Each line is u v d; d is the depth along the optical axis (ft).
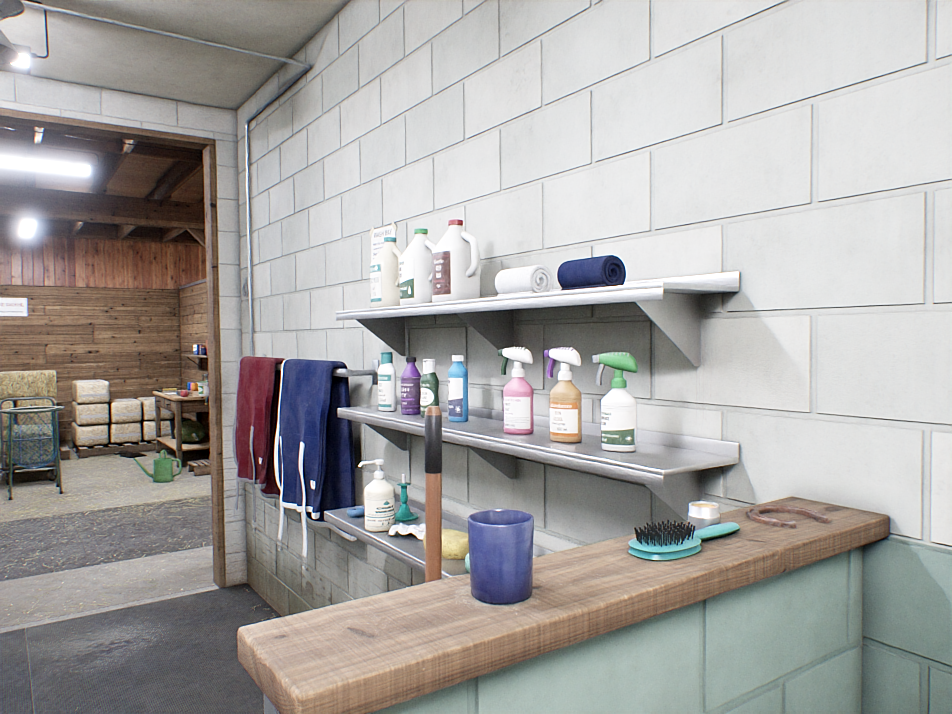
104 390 31.655
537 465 6.709
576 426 5.582
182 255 36.283
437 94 8.042
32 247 32.624
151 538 18.241
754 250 4.734
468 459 7.719
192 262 36.566
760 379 4.723
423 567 6.580
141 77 12.660
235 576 14.726
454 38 7.694
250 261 13.891
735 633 3.490
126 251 34.812
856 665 4.157
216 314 14.374
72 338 33.582
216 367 14.396
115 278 34.566
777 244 4.594
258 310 13.688
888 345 4.040
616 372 5.171
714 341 5.017
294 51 11.588
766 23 4.615
